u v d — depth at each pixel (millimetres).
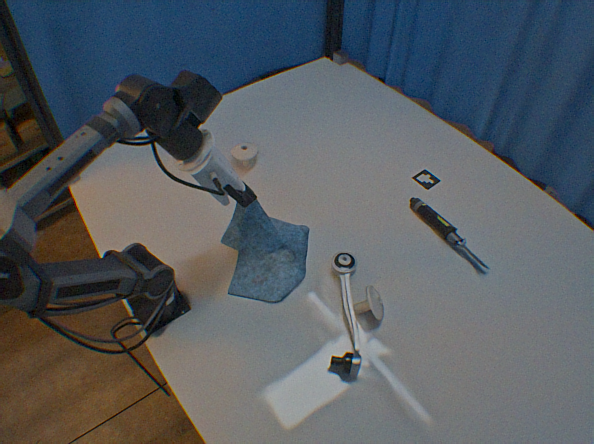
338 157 1009
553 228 866
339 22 1235
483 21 868
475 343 691
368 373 661
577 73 726
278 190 934
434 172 979
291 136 1062
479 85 997
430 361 672
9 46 675
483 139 1063
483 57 936
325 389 644
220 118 1115
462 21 903
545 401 610
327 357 681
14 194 382
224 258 812
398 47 1129
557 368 649
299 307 743
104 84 937
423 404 623
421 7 979
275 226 859
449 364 667
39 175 397
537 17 758
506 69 887
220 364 670
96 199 917
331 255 818
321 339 702
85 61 867
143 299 657
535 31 781
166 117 495
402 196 925
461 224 872
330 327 717
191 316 728
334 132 1074
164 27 950
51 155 415
